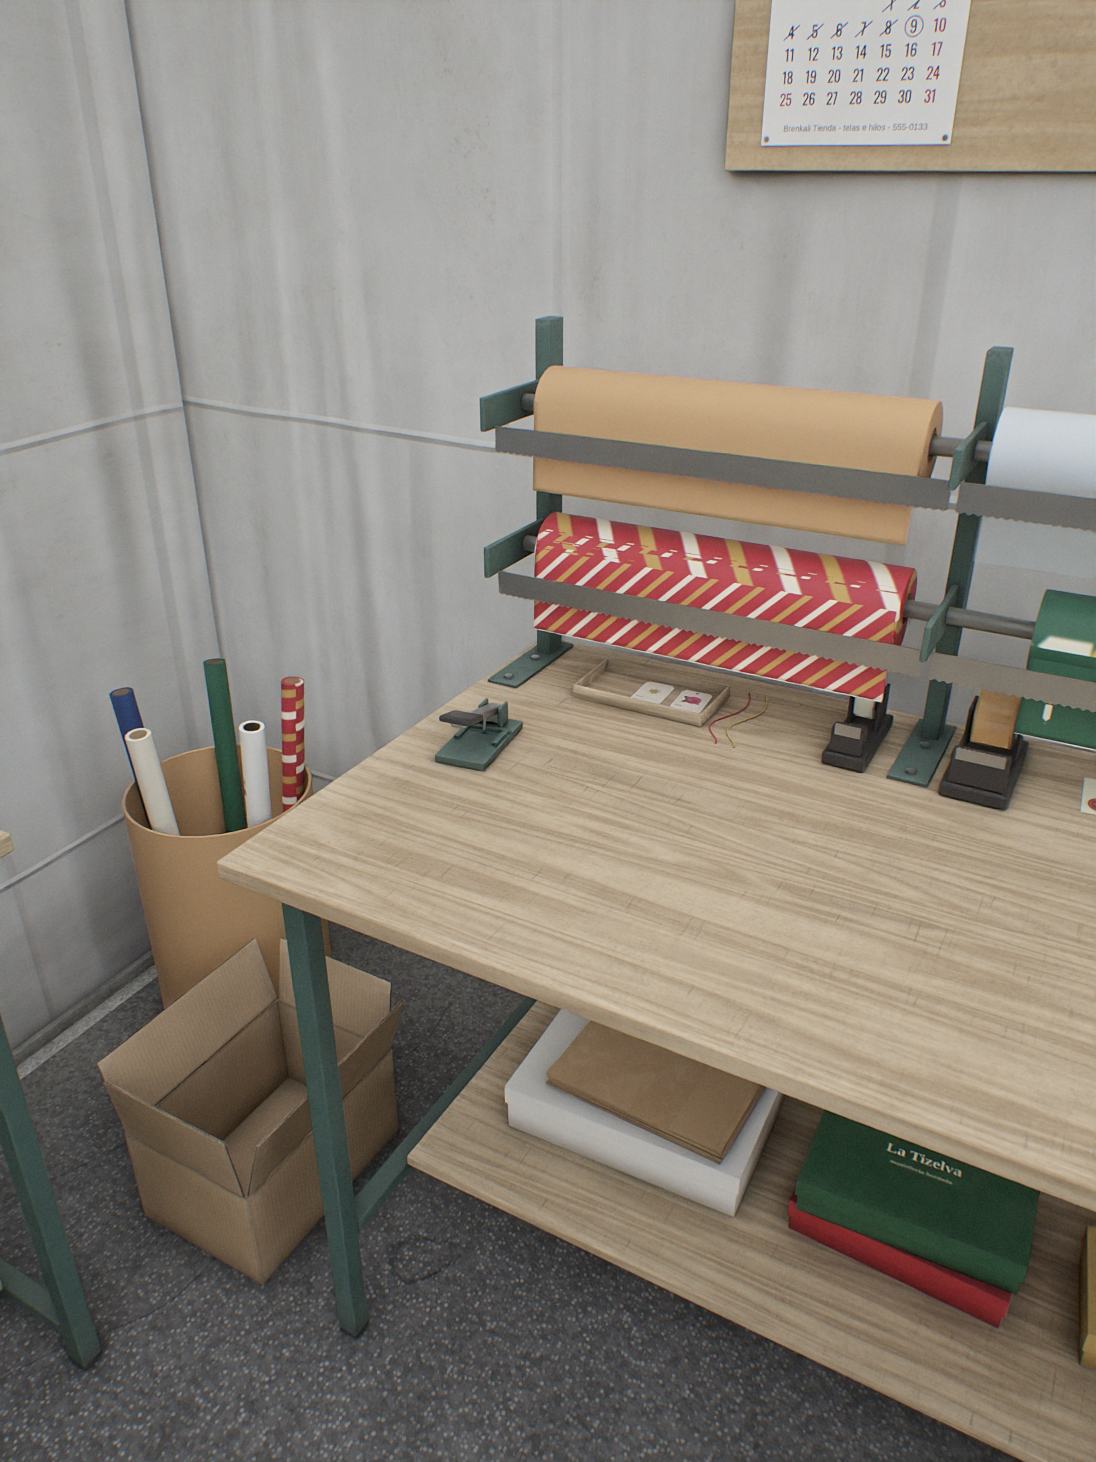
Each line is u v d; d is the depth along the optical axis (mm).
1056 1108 903
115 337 1970
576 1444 1496
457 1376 1581
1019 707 1289
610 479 1427
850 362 1512
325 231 1844
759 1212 1544
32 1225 1457
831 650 1343
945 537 1540
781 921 1127
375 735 2269
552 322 1505
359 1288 1600
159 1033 1788
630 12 1474
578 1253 1759
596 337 1685
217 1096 1917
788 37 1376
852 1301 1422
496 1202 1569
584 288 1662
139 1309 1675
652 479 1398
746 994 1029
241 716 2460
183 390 2152
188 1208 1731
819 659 1383
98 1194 1863
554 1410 1537
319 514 2104
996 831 1275
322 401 1992
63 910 2160
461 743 1448
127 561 2107
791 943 1096
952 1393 1314
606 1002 1020
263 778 1899
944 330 1435
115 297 1952
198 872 1927
